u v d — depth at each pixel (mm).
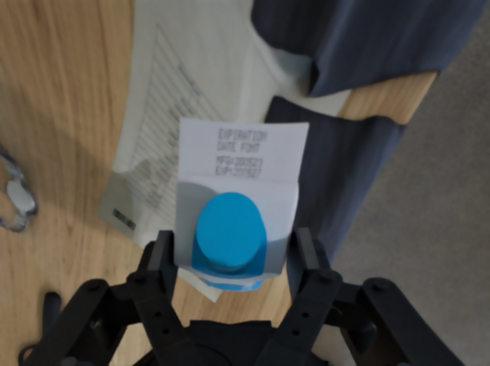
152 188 363
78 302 103
